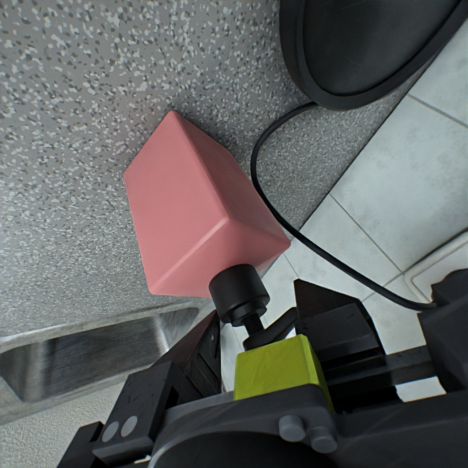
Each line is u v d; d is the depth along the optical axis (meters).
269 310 0.532
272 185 0.327
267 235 0.162
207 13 0.167
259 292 0.148
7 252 0.247
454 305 0.064
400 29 0.212
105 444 0.083
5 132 0.173
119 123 0.197
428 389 0.291
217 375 0.130
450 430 0.054
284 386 0.061
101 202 0.245
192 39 0.174
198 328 0.146
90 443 0.101
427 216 0.281
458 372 0.057
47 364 0.634
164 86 0.189
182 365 0.112
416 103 0.285
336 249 0.384
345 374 0.079
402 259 0.305
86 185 0.225
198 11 0.164
